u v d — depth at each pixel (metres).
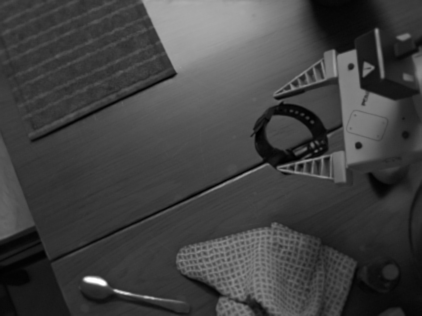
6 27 0.797
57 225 0.727
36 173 0.746
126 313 0.695
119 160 0.743
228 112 0.750
